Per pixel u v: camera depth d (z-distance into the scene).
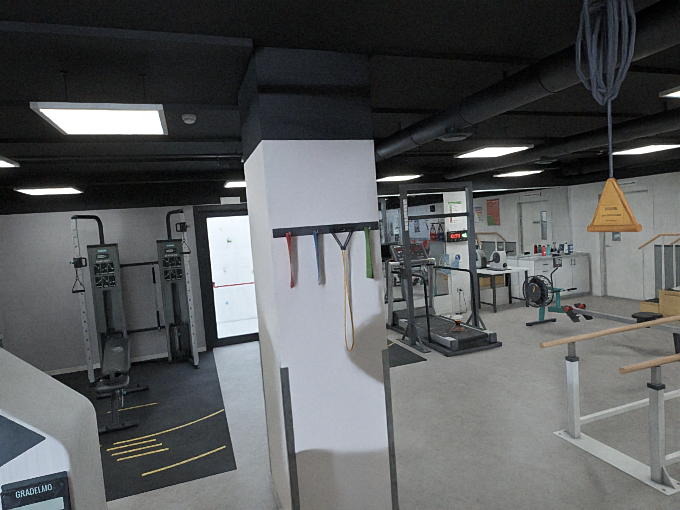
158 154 4.696
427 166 7.641
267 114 2.260
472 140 5.293
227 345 7.094
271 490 3.075
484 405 4.190
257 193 2.552
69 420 1.294
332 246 2.410
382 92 3.189
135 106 2.234
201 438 3.928
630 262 8.264
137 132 2.730
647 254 7.941
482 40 2.370
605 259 8.758
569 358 3.423
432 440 3.603
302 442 2.399
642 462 3.085
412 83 3.030
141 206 6.481
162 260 6.215
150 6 1.774
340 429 2.471
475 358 5.580
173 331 6.324
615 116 4.506
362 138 2.442
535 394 4.356
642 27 1.872
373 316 2.511
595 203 8.718
